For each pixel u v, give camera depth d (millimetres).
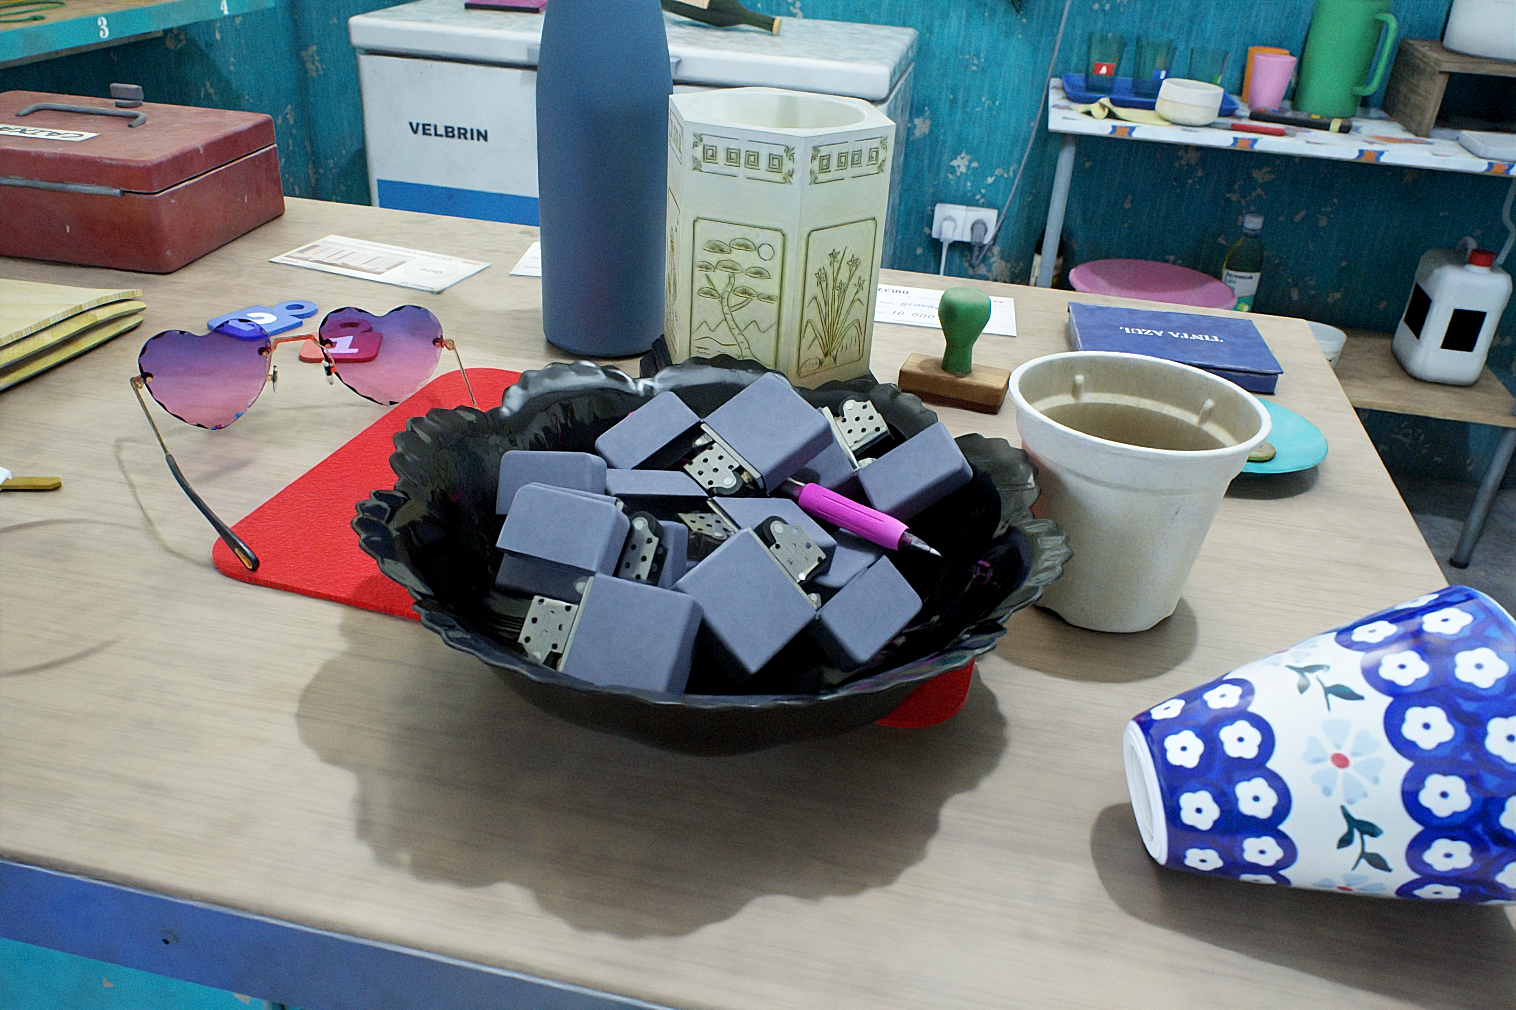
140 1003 407
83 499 507
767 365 529
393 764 377
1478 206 2388
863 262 530
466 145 2172
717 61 2006
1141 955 328
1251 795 322
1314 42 2194
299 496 514
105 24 1818
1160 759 335
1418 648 323
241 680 409
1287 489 578
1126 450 408
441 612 343
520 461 426
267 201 847
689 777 379
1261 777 322
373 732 389
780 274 508
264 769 372
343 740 385
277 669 415
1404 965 330
